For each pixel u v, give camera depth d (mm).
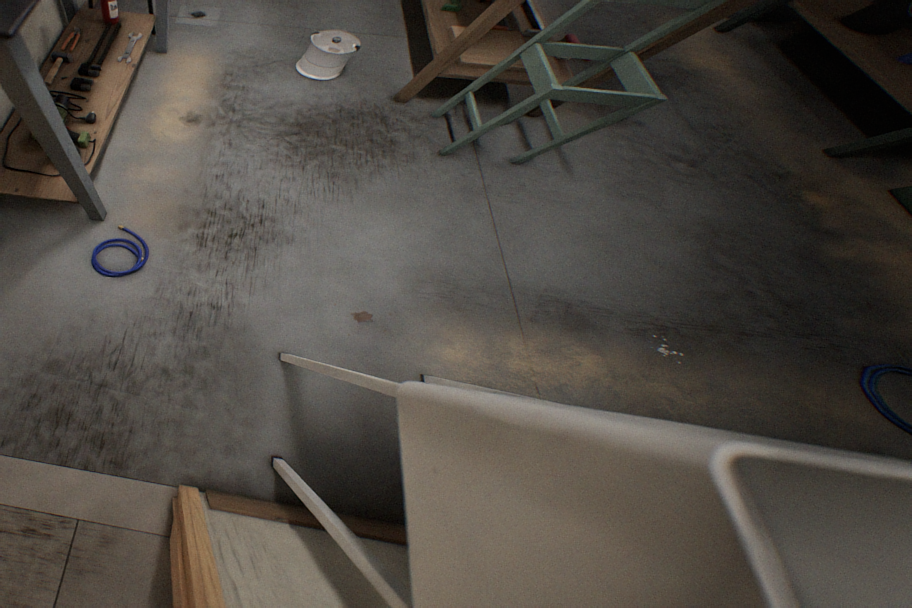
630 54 1074
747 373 1011
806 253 1198
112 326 1069
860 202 1301
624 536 252
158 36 1614
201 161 1385
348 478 886
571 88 996
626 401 974
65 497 865
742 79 1636
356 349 1039
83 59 1392
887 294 1128
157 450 913
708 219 1263
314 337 1055
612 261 1181
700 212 1277
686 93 1588
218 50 1727
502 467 348
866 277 1156
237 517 777
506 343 1049
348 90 1589
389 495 869
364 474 890
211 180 1339
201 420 947
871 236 1232
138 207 1279
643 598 237
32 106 574
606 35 1799
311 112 1520
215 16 1868
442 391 455
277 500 864
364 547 553
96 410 958
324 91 1585
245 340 1050
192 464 899
